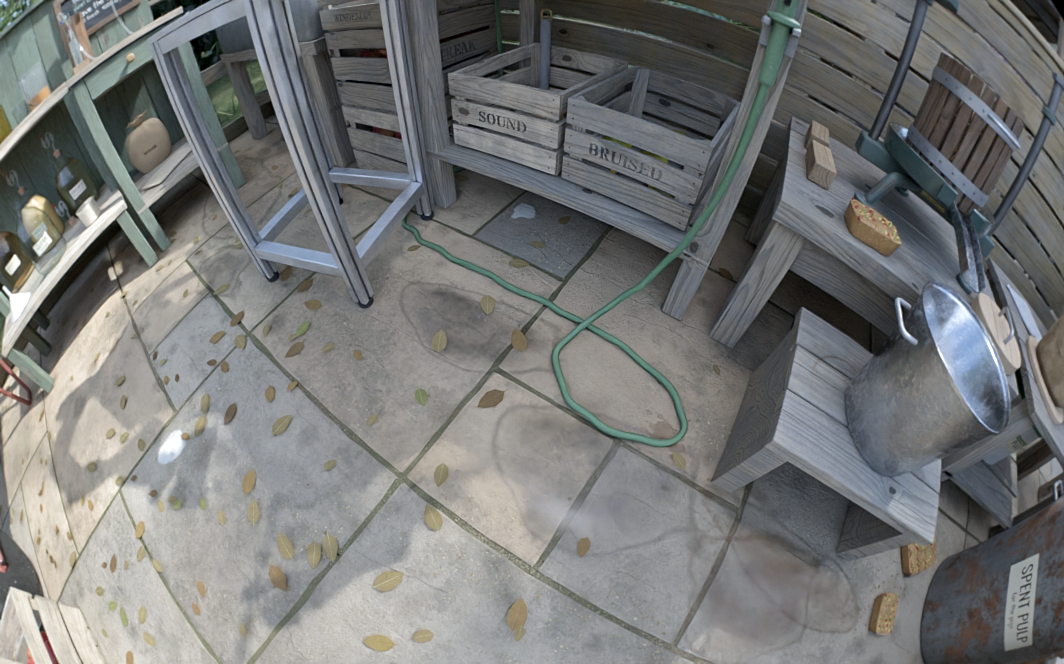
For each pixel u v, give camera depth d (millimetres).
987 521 503
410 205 978
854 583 537
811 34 600
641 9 842
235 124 1587
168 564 563
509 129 845
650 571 613
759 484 688
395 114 992
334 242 748
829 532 612
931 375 303
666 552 631
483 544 651
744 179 567
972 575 332
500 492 702
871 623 466
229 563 591
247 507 662
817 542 604
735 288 777
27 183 608
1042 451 391
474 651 542
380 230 890
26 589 304
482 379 836
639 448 746
